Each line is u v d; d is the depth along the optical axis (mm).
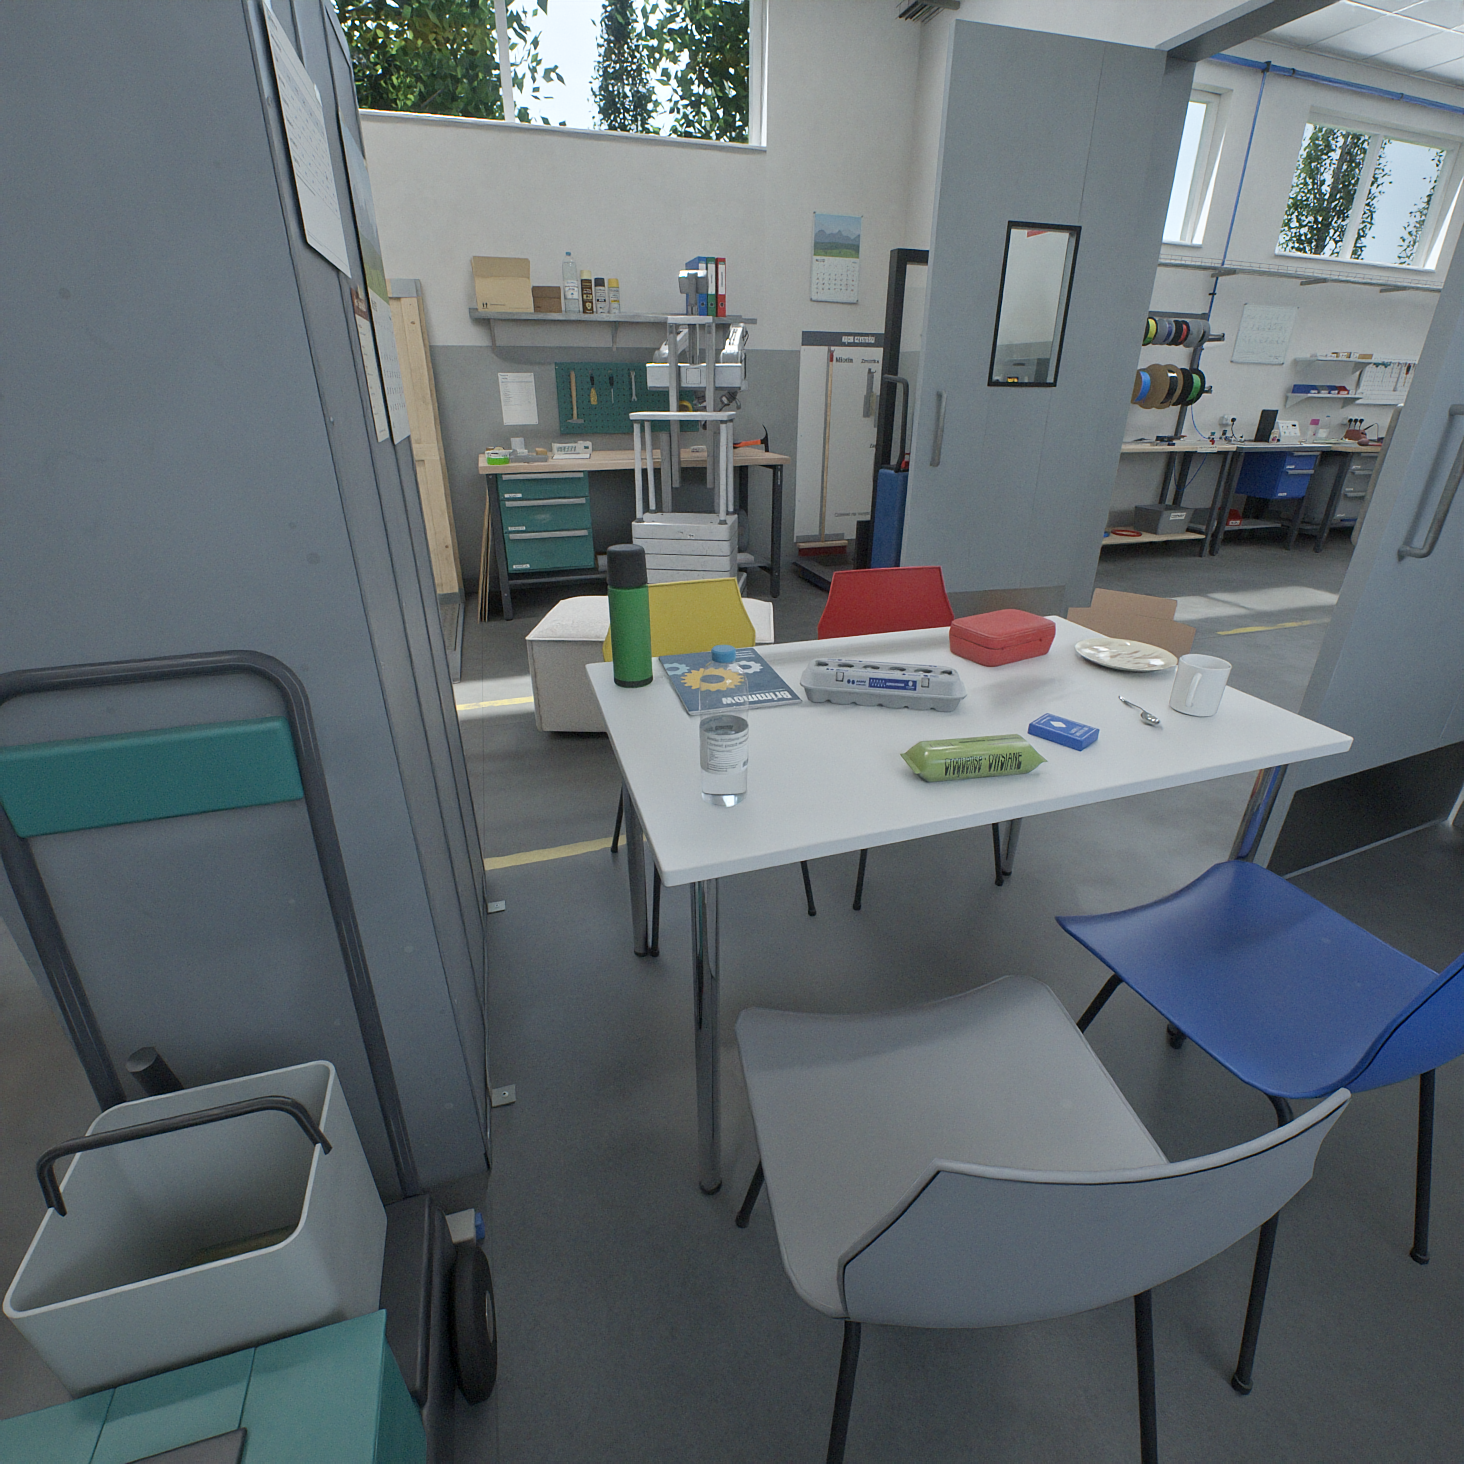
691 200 4350
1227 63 4988
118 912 897
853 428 5224
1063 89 2827
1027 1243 520
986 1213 495
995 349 3187
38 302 650
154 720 823
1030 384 3291
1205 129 5265
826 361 4973
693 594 1932
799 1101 896
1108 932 1173
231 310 698
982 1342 1045
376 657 871
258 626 818
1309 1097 861
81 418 694
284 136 721
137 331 681
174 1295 650
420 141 3847
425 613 1426
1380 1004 1045
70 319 662
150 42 605
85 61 597
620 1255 1154
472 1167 1265
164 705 820
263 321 709
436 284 4130
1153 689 1401
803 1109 887
